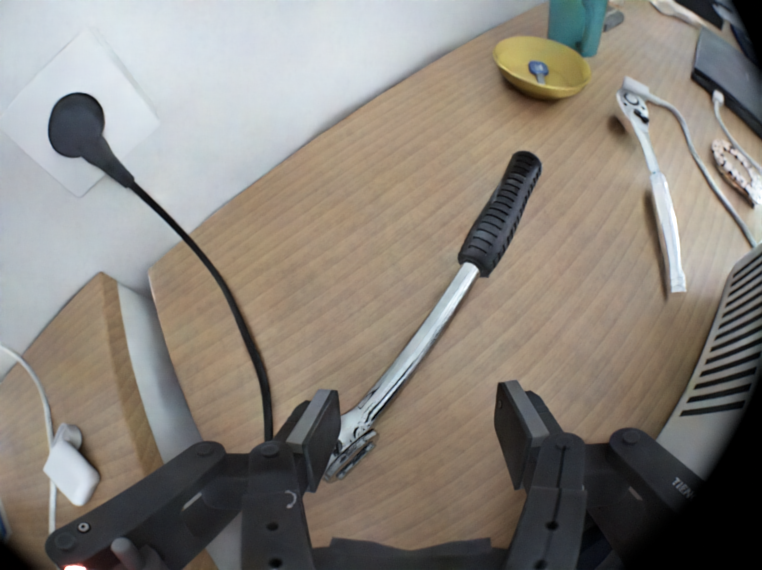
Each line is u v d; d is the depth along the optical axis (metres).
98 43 0.124
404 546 0.105
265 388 0.180
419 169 0.244
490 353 0.156
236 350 0.206
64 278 0.231
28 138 0.124
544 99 0.238
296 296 0.217
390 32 0.278
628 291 0.138
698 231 0.125
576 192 0.187
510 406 0.074
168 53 0.185
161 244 0.285
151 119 0.173
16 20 0.098
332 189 0.260
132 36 0.161
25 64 0.121
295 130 0.296
